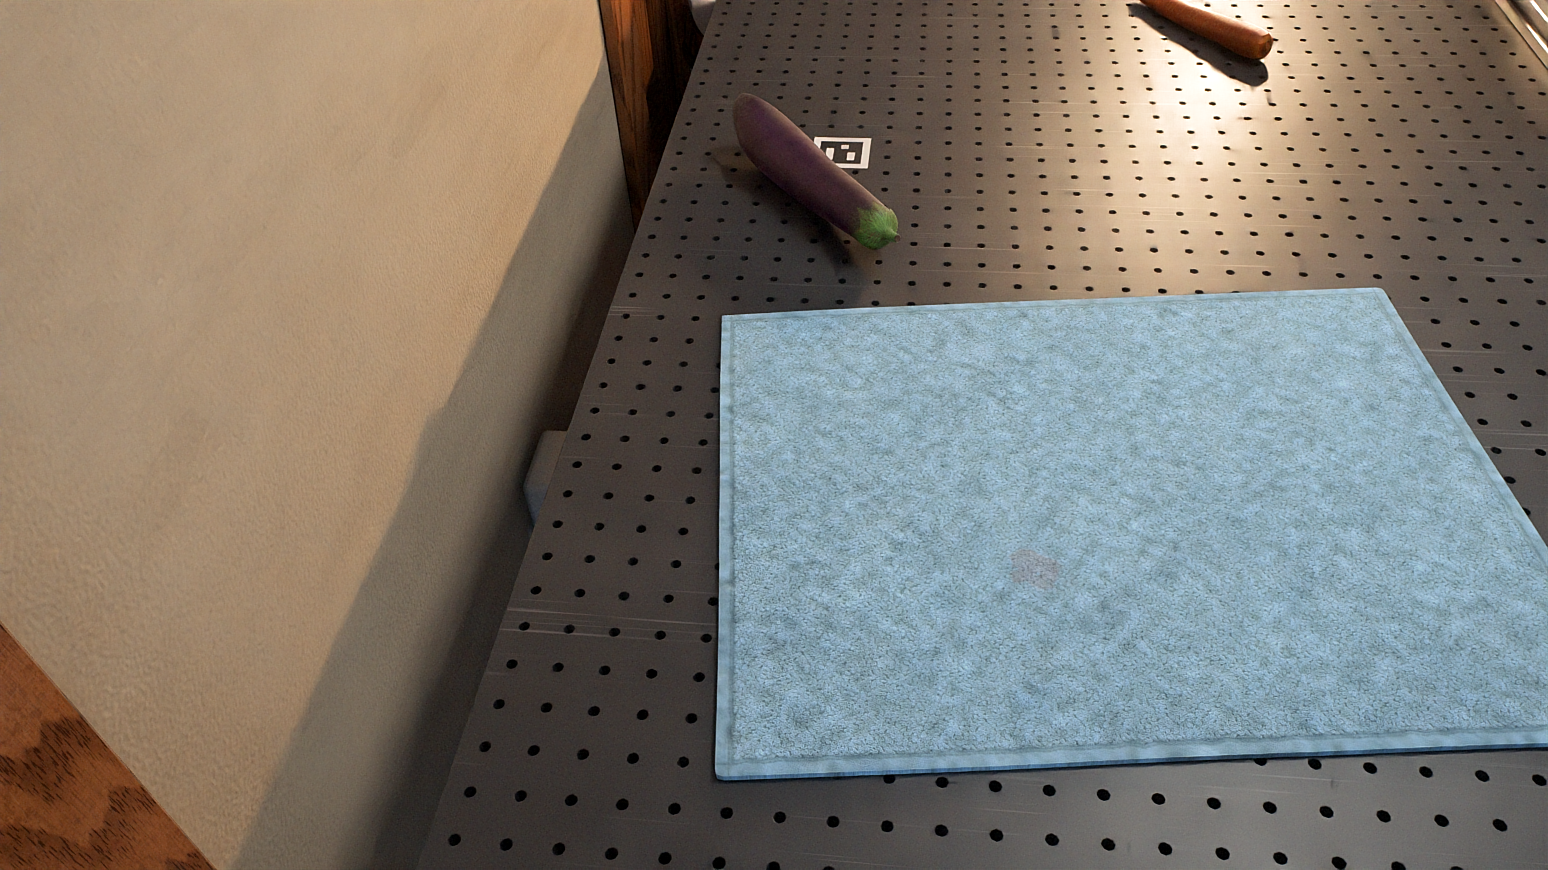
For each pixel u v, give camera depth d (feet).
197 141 1.835
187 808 1.885
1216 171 3.028
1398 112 3.202
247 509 2.022
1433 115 3.183
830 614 2.033
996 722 1.864
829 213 2.821
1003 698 1.896
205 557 1.904
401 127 2.569
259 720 2.091
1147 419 2.352
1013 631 1.991
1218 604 2.013
